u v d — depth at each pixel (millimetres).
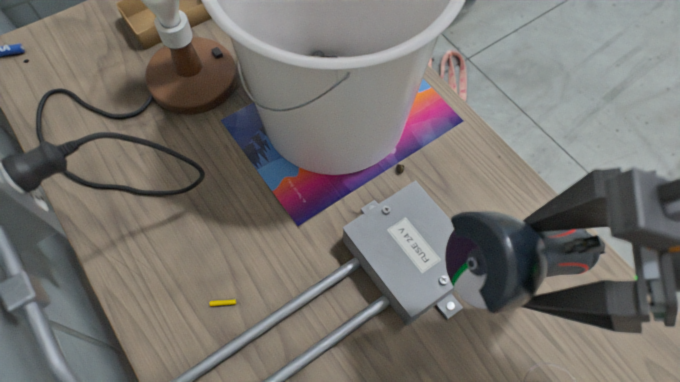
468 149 720
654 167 1743
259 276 635
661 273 346
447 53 1935
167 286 629
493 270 384
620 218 311
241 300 622
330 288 629
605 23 2038
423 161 711
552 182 1716
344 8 713
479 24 2036
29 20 1853
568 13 2063
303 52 769
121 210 676
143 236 659
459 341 601
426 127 736
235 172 702
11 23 1786
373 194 688
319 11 716
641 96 1878
